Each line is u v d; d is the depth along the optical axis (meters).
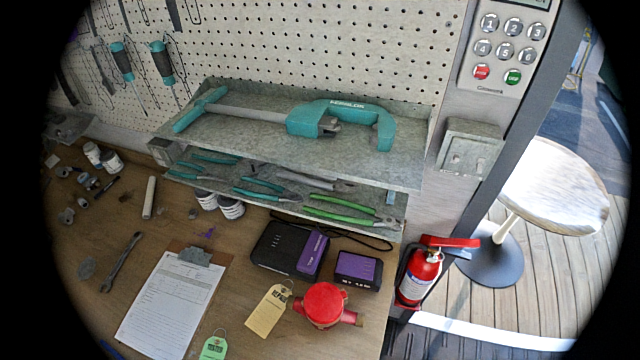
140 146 0.968
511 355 1.213
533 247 1.674
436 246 0.649
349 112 0.462
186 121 0.462
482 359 1.219
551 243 1.684
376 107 0.458
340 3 0.390
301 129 0.439
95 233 0.795
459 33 0.366
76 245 0.755
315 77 0.499
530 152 1.273
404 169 0.387
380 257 0.737
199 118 0.502
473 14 0.362
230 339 0.585
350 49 0.437
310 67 0.485
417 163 0.396
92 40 0.610
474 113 0.469
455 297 1.473
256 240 0.784
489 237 1.586
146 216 0.845
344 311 0.581
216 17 0.468
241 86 0.566
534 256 1.625
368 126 0.469
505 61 0.367
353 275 0.650
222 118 0.499
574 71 3.906
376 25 0.397
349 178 0.376
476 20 0.345
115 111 0.811
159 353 0.547
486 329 1.324
